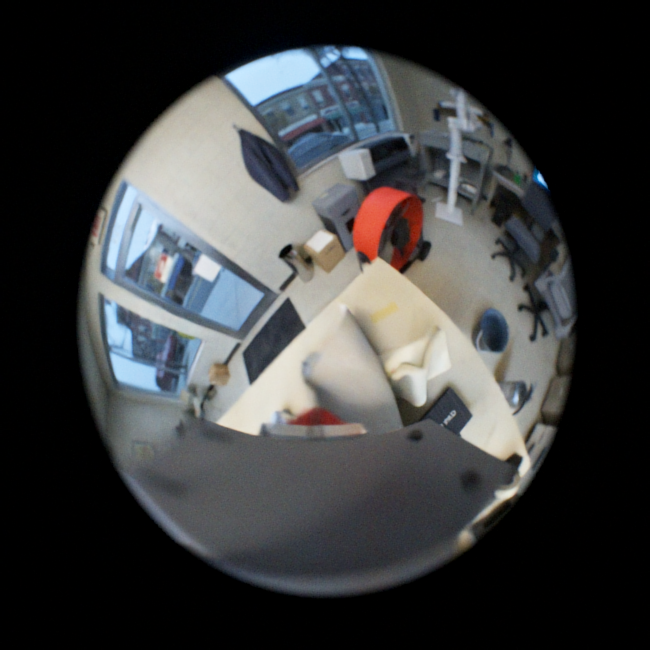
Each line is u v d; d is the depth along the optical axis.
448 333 0.189
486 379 0.126
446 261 1.010
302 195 1.133
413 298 0.237
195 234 0.761
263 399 0.322
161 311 0.838
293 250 1.321
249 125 0.371
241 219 0.972
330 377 0.125
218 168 0.521
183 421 1.625
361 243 0.861
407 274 1.178
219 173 0.558
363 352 0.153
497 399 0.099
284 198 0.981
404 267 1.169
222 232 0.934
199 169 0.416
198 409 1.536
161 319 0.873
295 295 1.739
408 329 0.227
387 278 0.274
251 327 1.940
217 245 0.977
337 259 1.538
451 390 0.150
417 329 0.219
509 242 0.559
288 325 1.631
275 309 1.838
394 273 0.269
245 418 0.333
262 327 1.851
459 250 0.953
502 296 0.618
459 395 0.148
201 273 1.034
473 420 0.117
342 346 0.145
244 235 1.096
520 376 0.346
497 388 0.106
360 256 0.930
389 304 0.256
